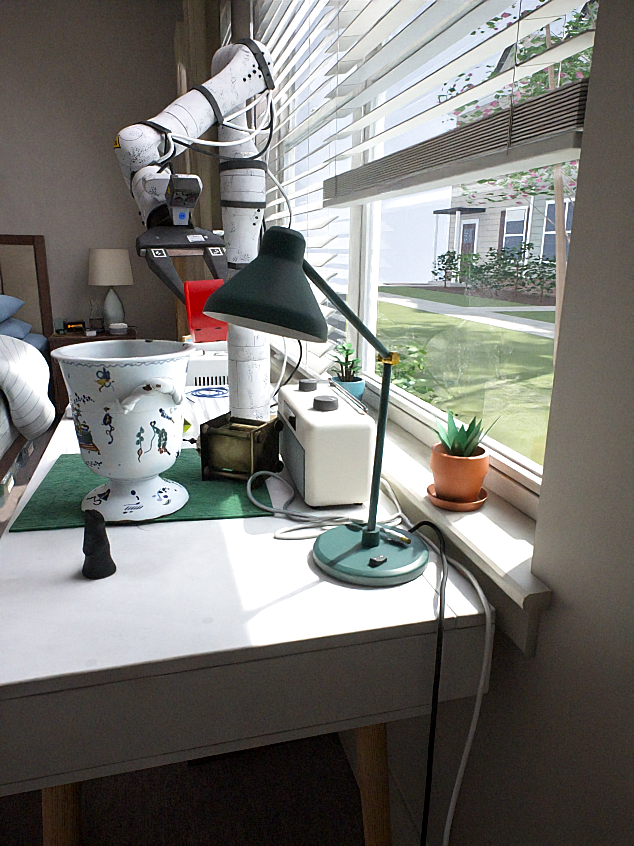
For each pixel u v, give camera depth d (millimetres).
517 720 725
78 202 3945
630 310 518
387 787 819
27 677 566
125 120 3893
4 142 3757
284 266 565
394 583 727
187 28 2524
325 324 578
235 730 636
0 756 575
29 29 3642
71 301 4087
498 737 770
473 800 845
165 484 949
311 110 1785
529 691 697
